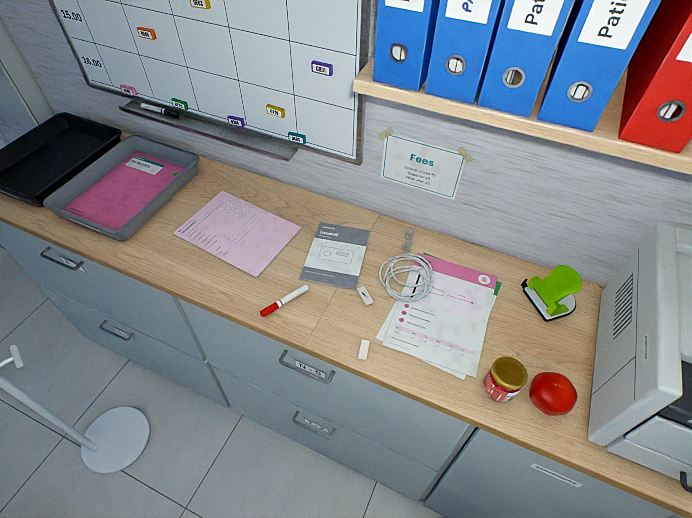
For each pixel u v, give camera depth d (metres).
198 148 1.454
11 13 1.375
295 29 0.983
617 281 1.007
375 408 1.096
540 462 0.919
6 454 1.700
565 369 0.972
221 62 1.139
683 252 0.874
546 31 0.535
